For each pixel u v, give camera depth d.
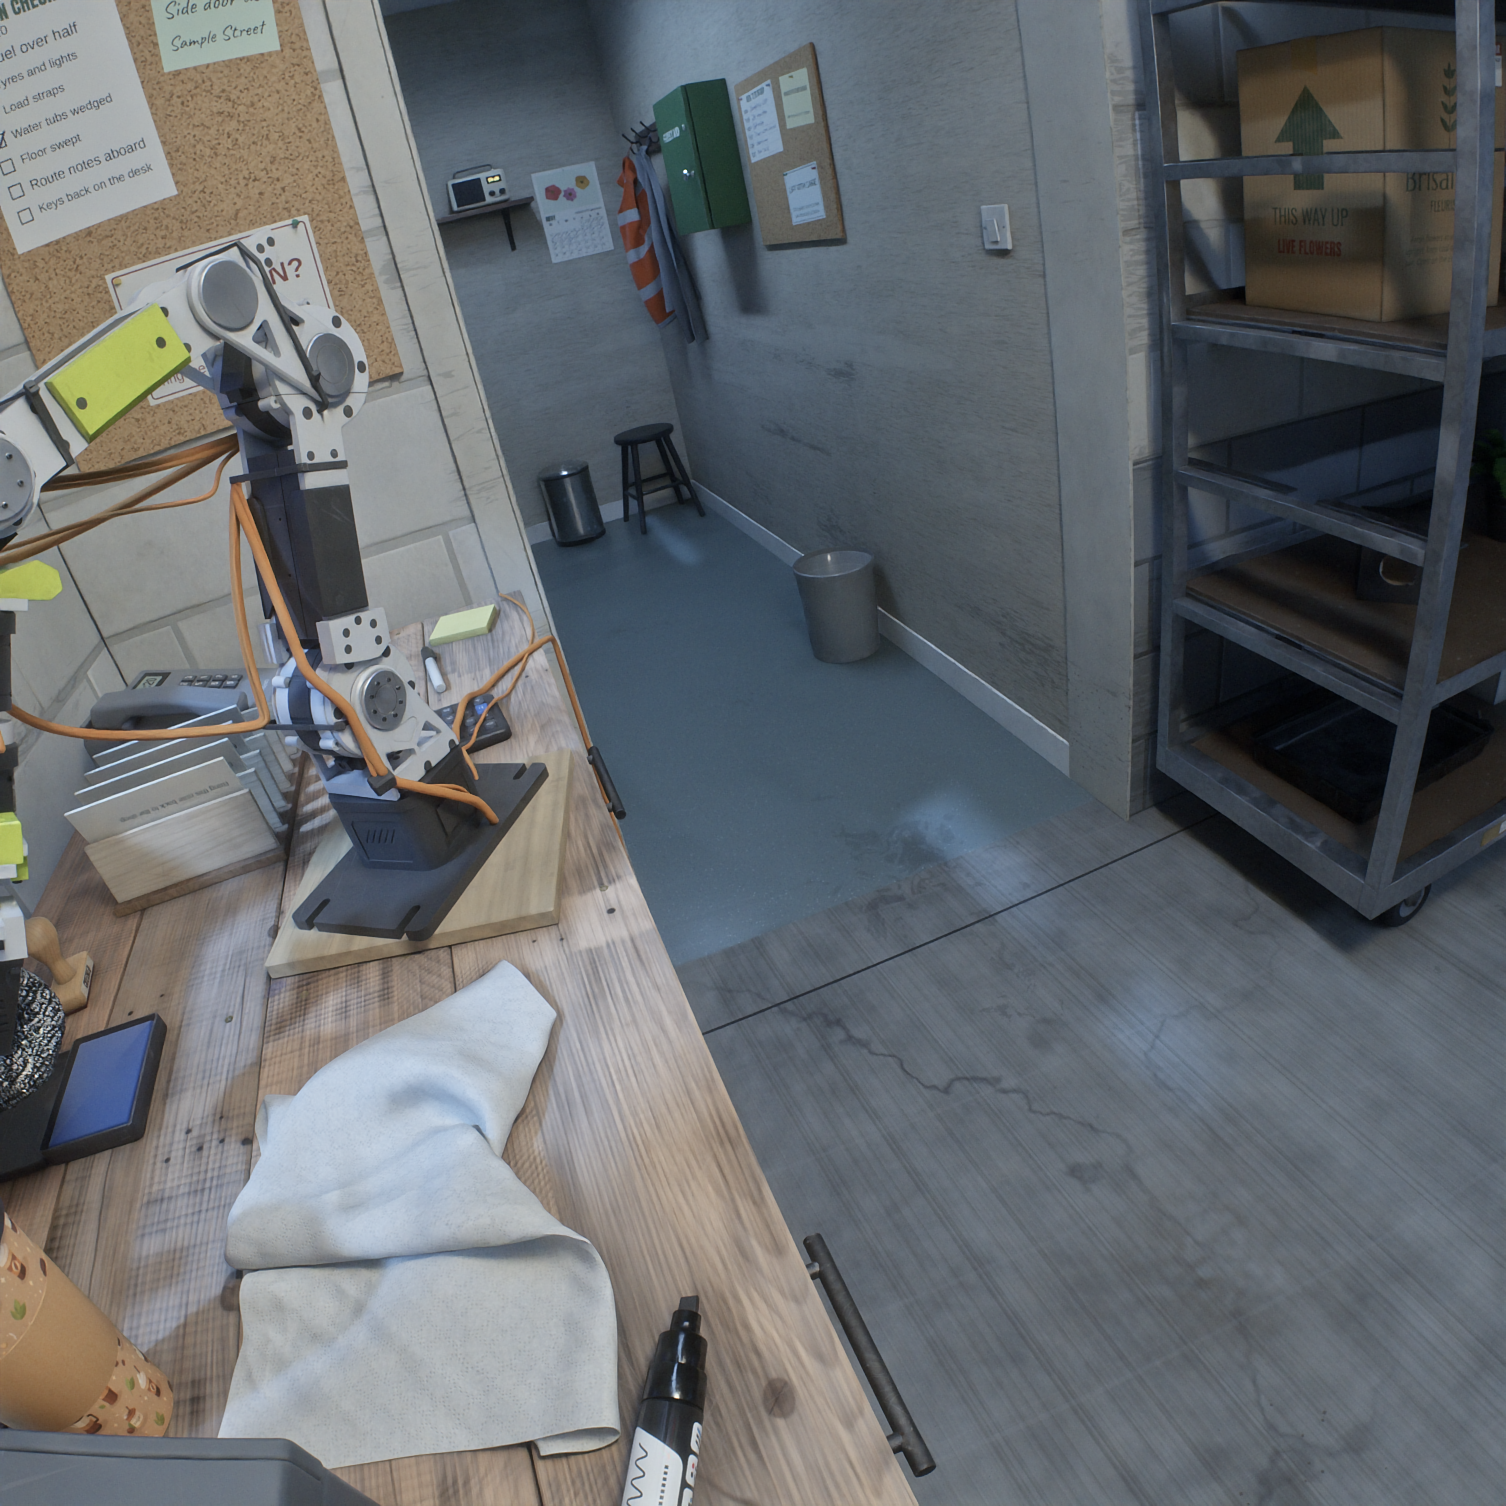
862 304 2.341
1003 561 2.145
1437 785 1.564
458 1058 0.498
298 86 0.939
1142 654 1.808
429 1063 0.490
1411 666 1.180
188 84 0.894
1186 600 1.635
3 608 0.395
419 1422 0.349
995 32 1.447
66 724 0.981
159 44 0.861
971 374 1.982
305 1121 0.474
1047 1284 1.178
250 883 0.755
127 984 0.660
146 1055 0.563
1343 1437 0.906
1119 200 1.357
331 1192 0.442
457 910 0.649
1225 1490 0.895
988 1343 1.124
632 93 3.481
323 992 0.618
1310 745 1.741
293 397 0.544
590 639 3.423
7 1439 0.220
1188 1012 1.527
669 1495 0.299
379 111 0.987
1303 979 1.526
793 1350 0.364
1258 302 1.341
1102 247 1.432
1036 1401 1.044
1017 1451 0.995
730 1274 0.400
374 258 1.071
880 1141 1.438
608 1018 0.556
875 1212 1.330
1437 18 1.387
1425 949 1.510
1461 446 0.998
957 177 1.739
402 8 3.333
